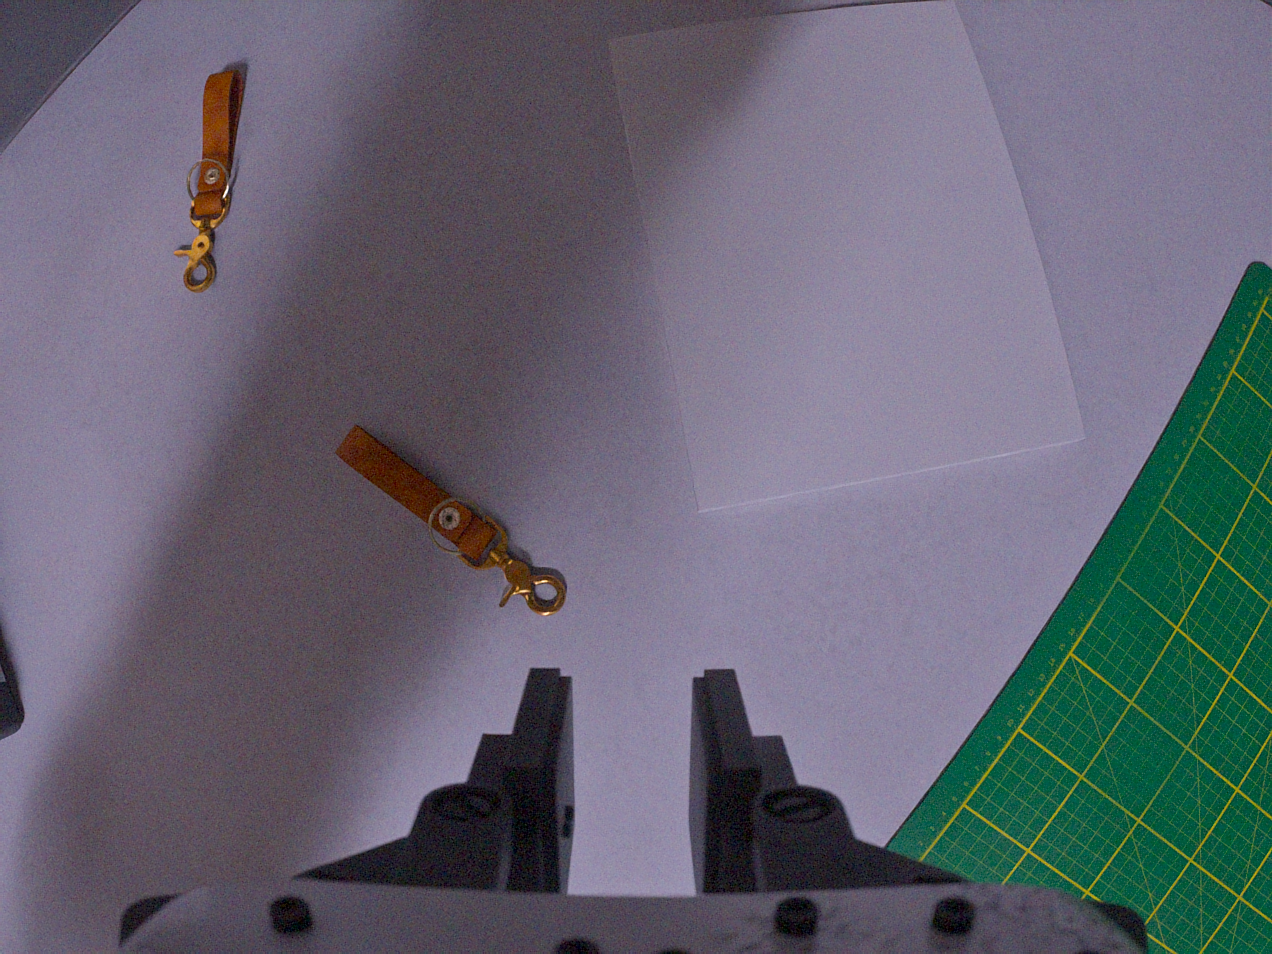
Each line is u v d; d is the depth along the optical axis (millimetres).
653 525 501
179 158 544
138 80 555
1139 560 482
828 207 506
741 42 521
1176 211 509
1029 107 521
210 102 526
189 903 79
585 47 538
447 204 529
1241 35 522
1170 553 482
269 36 552
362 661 500
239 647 504
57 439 525
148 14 562
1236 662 471
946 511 495
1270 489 482
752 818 114
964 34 516
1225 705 469
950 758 478
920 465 486
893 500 497
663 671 492
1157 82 520
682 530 500
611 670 493
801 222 505
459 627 499
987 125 508
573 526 503
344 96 542
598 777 486
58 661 508
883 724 482
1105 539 485
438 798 119
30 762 501
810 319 498
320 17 552
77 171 549
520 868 116
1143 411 495
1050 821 467
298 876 105
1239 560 479
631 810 483
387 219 530
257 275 530
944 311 496
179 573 511
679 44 522
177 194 541
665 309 503
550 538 503
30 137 556
